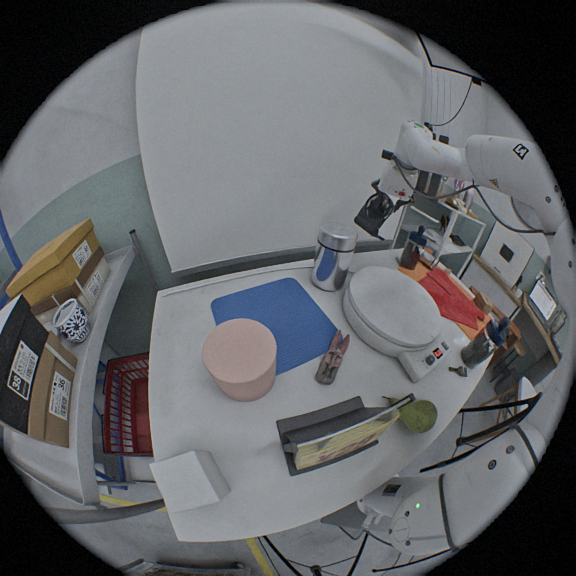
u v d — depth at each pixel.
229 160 0.423
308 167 0.503
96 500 0.070
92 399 0.193
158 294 0.443
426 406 0.200
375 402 0.265
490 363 0.706
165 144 0.321
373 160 0.519
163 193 0.421
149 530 0.298
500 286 0.684
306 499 0.163
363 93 0.304
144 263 0.560
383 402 0.263
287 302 0.424
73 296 0.263
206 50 0.129
